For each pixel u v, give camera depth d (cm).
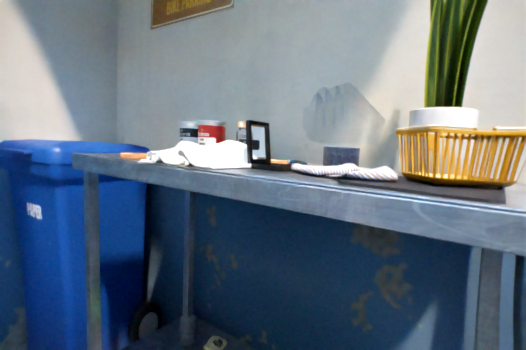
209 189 61.6
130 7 169.6
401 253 92.5
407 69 89.0
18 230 134.3
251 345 129.6
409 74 88.7
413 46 87.6
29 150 115.6
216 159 71.2
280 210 117.4
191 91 143.6
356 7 96.7
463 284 83.3
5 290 145.6
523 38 75.1
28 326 139.4
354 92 77.0
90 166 90.7
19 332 151.8
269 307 123.0
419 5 86.2
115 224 134.6
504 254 78.1
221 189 59.7
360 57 96.8
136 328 145.6
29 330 139.3
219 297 139.5
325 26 103.1
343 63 100.2
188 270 139.7
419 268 89.7
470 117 63.1
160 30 154.8
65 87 157.6
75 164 96.7
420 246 89.3
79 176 116.9
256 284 126.3
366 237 98.5
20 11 142.8
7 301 146.7
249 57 122.6
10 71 140.3
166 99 154.7
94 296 103.3
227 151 74.1
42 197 118.8
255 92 121.7
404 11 88.5
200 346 122.2
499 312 73.4
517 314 37.6
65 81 157.4
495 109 77.5
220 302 139.3
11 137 141.5
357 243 100.4
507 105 76.4
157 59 157.4
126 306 144.7
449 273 85.1
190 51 142.6
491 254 73.1
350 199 44.5
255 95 121.8
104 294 133.5
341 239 103.5
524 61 74.9
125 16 172.9
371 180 50.9
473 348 83.0
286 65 112.8
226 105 131.2
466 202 36.2
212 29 133.7
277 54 114.8
